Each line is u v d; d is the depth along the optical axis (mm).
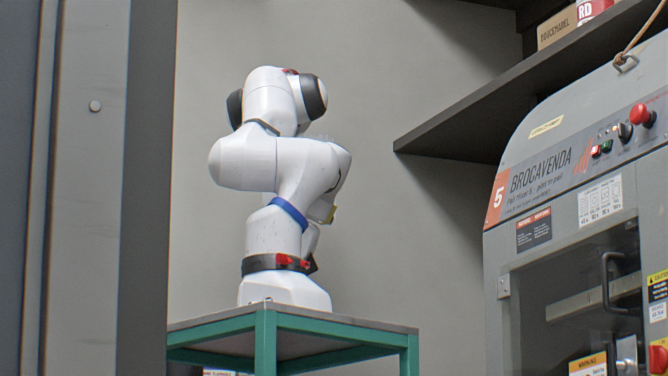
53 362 1485
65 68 1584
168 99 1650
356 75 4612
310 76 3757
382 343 3261
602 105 3357
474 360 4489
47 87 1587
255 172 3412
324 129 4513
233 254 4274
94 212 1551
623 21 3747
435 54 4751
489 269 3547
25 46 1599
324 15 4628
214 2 4486
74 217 1540
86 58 1597
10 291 1514
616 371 3003
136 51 1651
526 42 4879
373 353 3370
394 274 4465
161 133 1635
